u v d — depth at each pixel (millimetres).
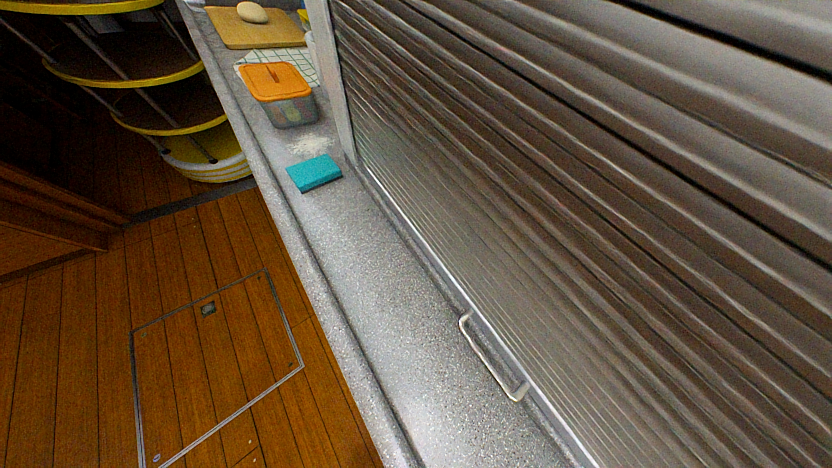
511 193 132
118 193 1232
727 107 57
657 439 130
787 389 73
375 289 315
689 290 83
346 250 341
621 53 68
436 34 122
